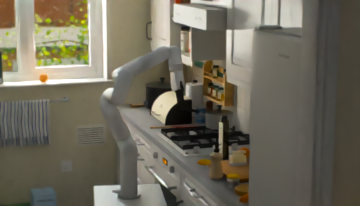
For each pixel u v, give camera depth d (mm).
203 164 3947
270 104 2738
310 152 2203
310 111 2188
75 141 5565
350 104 2199
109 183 5714
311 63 2165
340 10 2130
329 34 2117
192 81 5586
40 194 5366
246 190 3419
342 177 2237
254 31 2845
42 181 5540
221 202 3516
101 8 5574
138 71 3866
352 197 2262
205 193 3737
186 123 4935
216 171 3677
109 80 5530
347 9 2137
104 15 5509
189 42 4899
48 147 5507
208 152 4188
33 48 5441
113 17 5484
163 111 4976
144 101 5386
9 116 5292
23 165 5471
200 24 4087
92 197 5690
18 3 5372
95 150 5629
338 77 2169
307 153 2221
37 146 5479
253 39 2854
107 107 3844
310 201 2220
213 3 4210
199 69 5445
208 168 3886
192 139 4461
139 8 5535
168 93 5187
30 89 5385
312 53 2156
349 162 2236
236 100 4785
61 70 5577
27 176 5496
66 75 5583
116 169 5711
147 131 4723
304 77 2213
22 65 5463
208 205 3720
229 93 4815
